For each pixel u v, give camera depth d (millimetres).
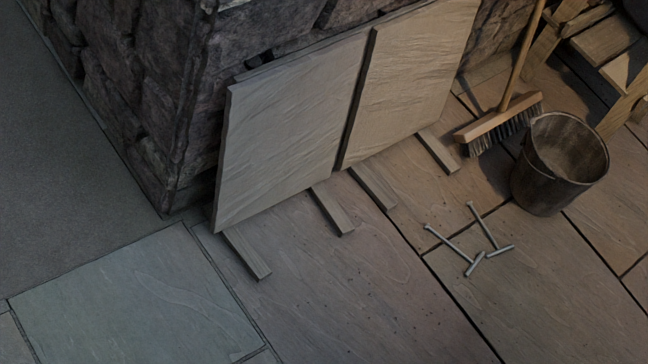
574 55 3012
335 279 2360
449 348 2214
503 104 2644
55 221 2459
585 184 2277
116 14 2271
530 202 2483
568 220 2522
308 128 2301
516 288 2340
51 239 2418
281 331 2249
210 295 2318
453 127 2756
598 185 2605
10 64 2866
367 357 2198
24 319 2251
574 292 2328
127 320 2258
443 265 2394
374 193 2532
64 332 2231
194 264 2383
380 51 2240
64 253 2389
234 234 2421
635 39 2687
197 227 2467
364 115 2425
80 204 2502
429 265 2394
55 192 2527
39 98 2770
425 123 2689
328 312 2289
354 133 2464
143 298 2304
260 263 2359
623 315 2270
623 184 2611
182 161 2258
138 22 2198
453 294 2328
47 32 2946
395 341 2230
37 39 2949
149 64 2183
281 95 2124
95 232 2439
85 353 2191
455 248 2419
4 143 2642
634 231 2479
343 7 2090
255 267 2350
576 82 2927
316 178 2521
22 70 2849
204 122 2163
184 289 2326
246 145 2191
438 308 2298
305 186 2517
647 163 2676
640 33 2711
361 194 2558
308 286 2344
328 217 2490
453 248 2422
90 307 2281
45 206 2492
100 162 2607
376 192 2534
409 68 2389
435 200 2551
